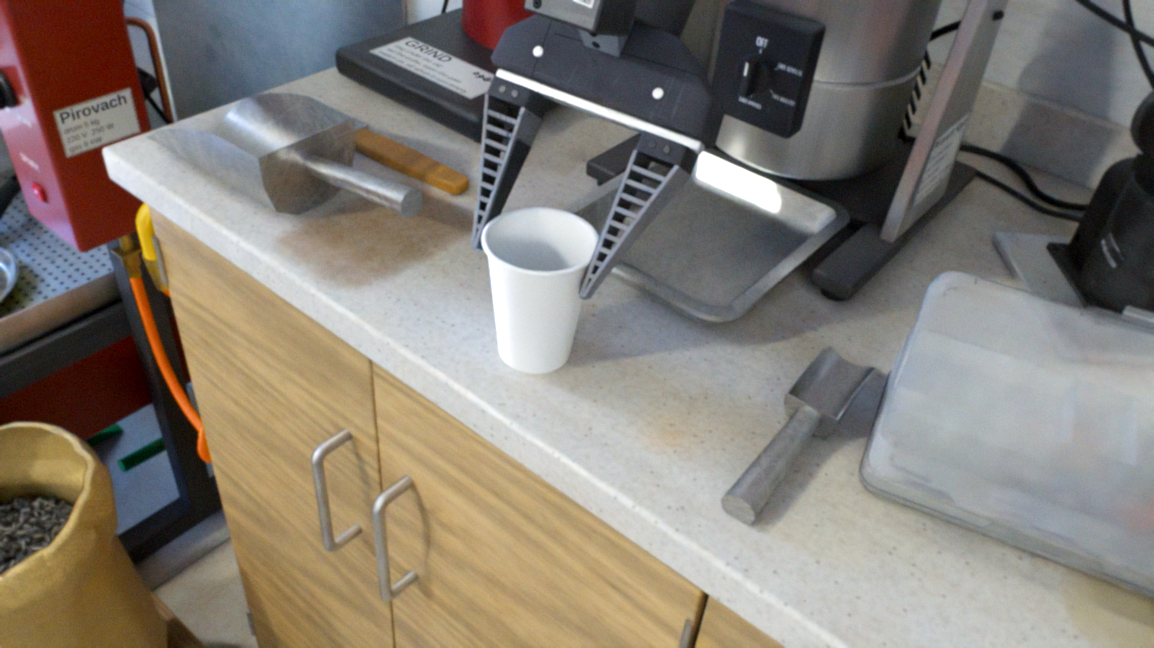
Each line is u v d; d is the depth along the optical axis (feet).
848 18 2.044
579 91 1.745
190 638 4.346
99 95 3.094
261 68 5.303
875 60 2.114
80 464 3.703
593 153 2.674
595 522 1.910
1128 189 2.112
